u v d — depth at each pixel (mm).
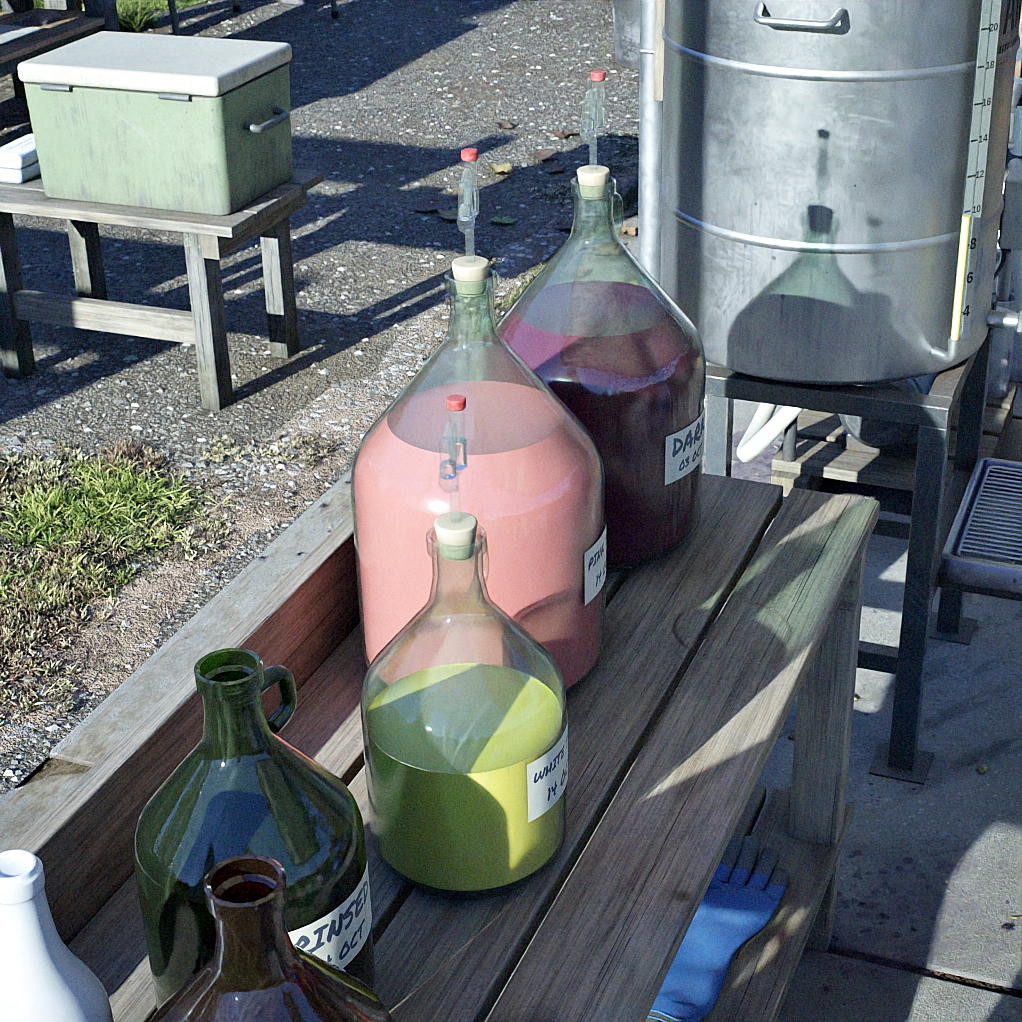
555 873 1440
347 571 1759
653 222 3697
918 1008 2121
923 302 2281
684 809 1512
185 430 3637
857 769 2554
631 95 5942
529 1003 1308
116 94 3501
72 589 3052
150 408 3745
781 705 1648
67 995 1046
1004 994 2140
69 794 1382
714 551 1911
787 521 1969
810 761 2093
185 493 3377
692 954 1961
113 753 1431
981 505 2633
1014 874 2337
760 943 1987
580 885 1427
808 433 3350
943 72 2138
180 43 3670
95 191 3634
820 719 2061
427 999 1314
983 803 2475
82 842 1378
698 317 2378
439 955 1356
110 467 3485
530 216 4821
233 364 3947
